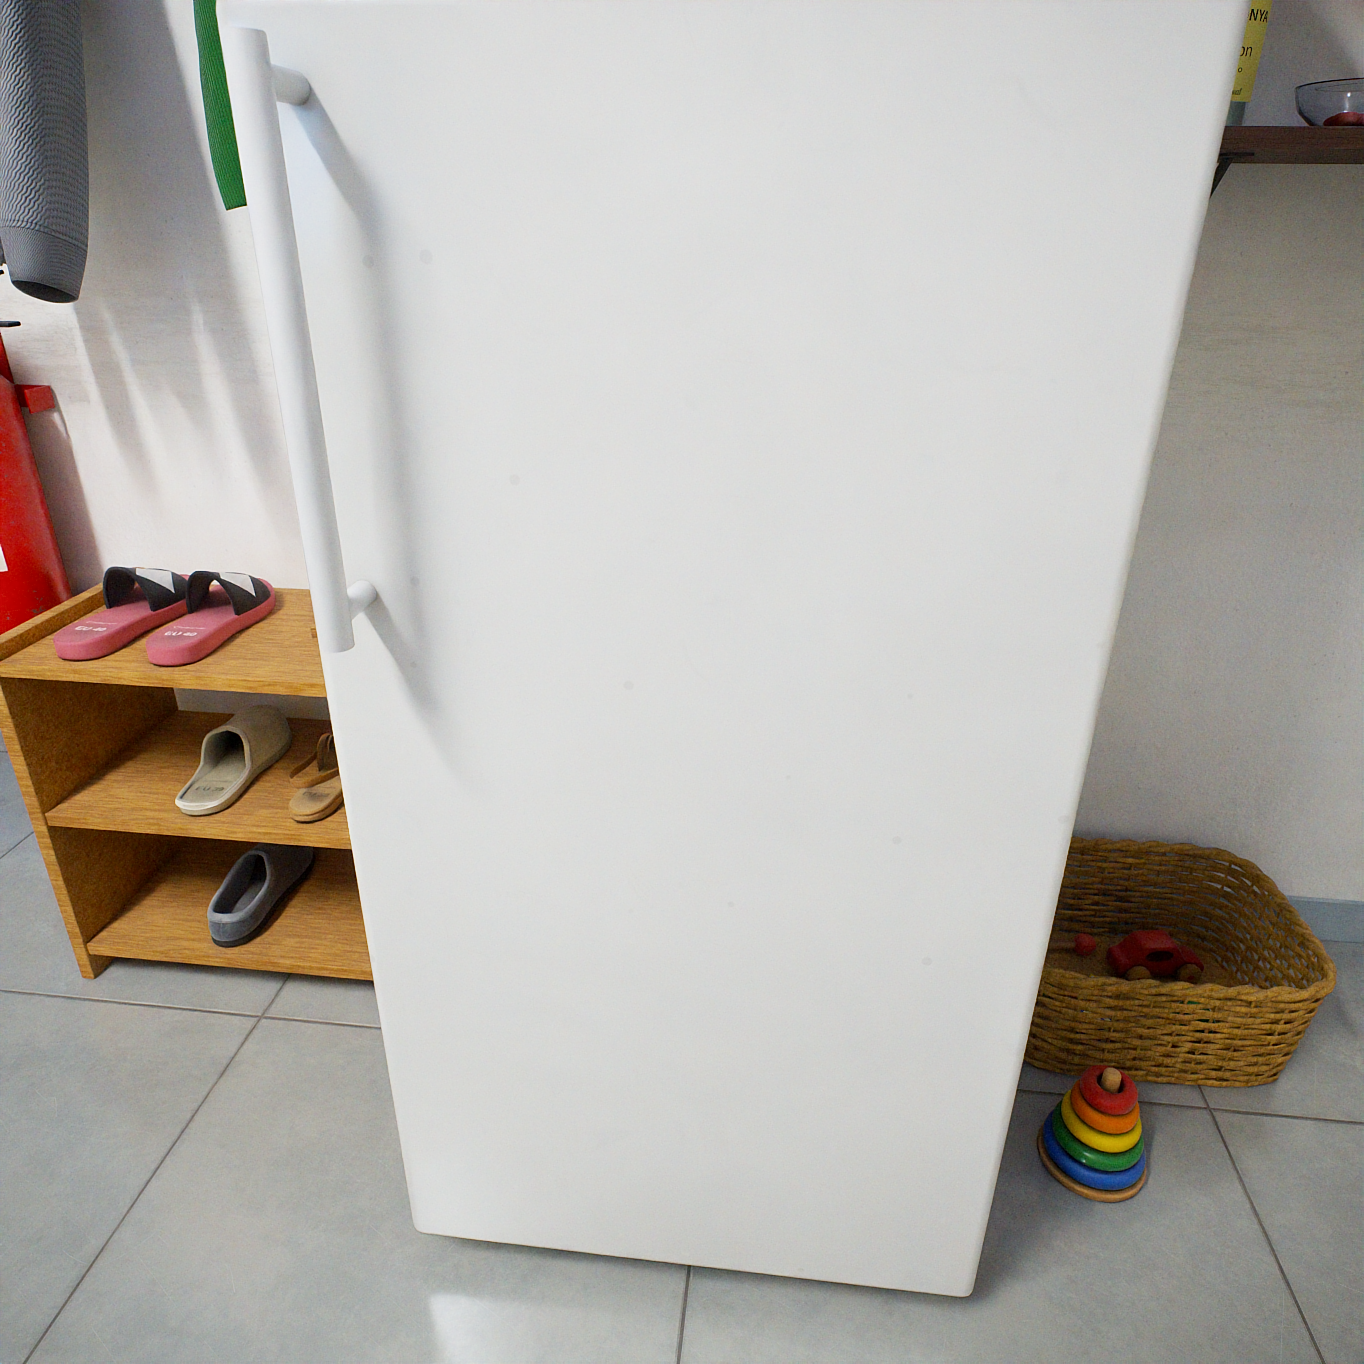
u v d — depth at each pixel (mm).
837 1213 886
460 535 648
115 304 1263
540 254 568
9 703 1170
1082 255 536
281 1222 1027
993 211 532
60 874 1273
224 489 1355
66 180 1003
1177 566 1249
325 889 1439
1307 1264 996
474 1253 999
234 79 493
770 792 705
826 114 522
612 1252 946
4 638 1164
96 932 1346
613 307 576
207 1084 1189
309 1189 1062
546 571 652
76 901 1303
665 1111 856
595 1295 961
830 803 703
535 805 734
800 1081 822
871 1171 858
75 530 1409
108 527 1401
